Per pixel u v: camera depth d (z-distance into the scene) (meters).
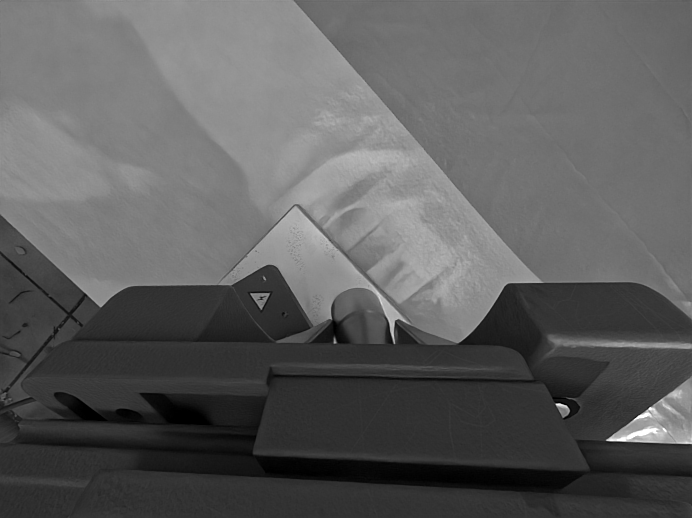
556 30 0.236
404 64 0.247
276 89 0.258
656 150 0.246
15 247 1.093
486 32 0.239
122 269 0.296
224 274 0.290
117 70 0.264
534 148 0.251
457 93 0.248
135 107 0.268
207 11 0.251
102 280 0.300
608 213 0.257
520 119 0.248
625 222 0.257
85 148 0.278
